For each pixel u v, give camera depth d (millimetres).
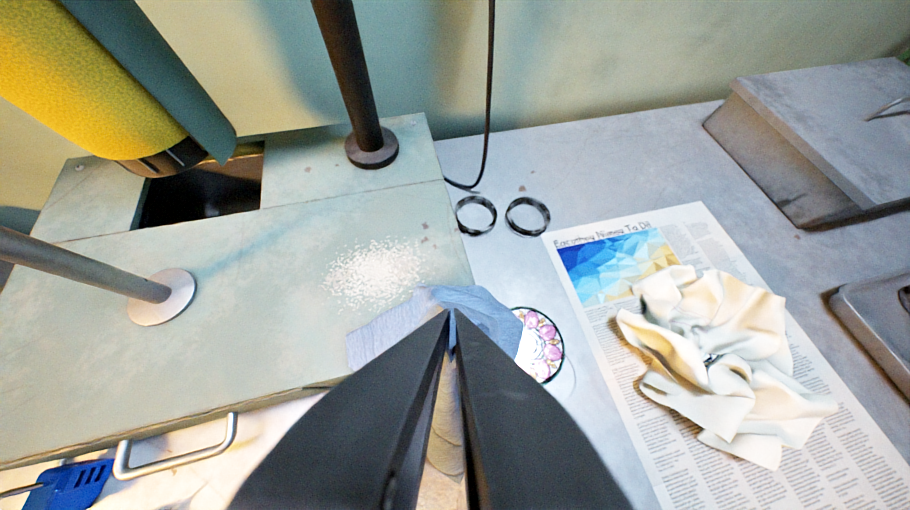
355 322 261
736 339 349
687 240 435
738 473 302
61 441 212
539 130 536
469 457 71
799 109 451
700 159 518
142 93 218
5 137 361
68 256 190
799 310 391
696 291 349
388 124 384
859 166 397
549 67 461
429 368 73
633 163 506
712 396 299
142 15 212
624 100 566
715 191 484
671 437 314
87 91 196
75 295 262
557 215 447
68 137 221
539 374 302
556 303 381
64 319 252
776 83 481
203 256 285
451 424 137
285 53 354
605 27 425
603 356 351
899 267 429
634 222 446
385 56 386
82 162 333
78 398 225
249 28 324
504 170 486
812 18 502
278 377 238
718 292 333
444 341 100
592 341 359
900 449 319
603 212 454
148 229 296
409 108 465
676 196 475
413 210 321
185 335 250
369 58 383
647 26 440
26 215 467
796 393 286
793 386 316
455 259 295
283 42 344
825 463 309
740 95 482
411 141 371
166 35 312
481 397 57
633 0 400
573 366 345
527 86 483
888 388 349
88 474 263
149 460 287
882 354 352
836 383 348
